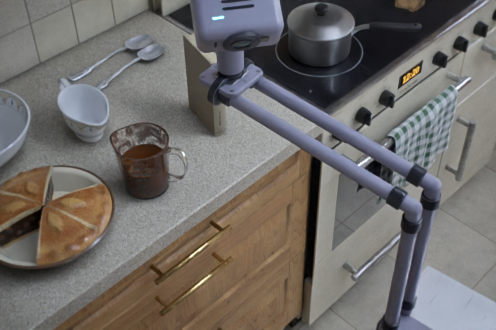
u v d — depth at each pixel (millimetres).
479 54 2080
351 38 1798
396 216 2243
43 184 1352
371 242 2195
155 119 1585
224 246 1613
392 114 1849
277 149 1513
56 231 1272
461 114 2210
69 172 1410
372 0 1923
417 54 1794
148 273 1459
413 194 2245
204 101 1518
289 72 1701
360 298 2339
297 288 2020
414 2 1913
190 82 1549
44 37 1706
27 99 1639
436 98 1885
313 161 1743
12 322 1214
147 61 1739
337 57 1701
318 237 1886
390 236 2291
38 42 1700
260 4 757
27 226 1325
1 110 1540
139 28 1840
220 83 874
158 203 1406
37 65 1731
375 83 1689
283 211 1750
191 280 1597
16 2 1605
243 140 1534
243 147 1518
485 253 2467
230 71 874
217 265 1642
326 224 1883
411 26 1682
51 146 1525
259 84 899
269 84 896
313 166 1753
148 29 1836
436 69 1944
